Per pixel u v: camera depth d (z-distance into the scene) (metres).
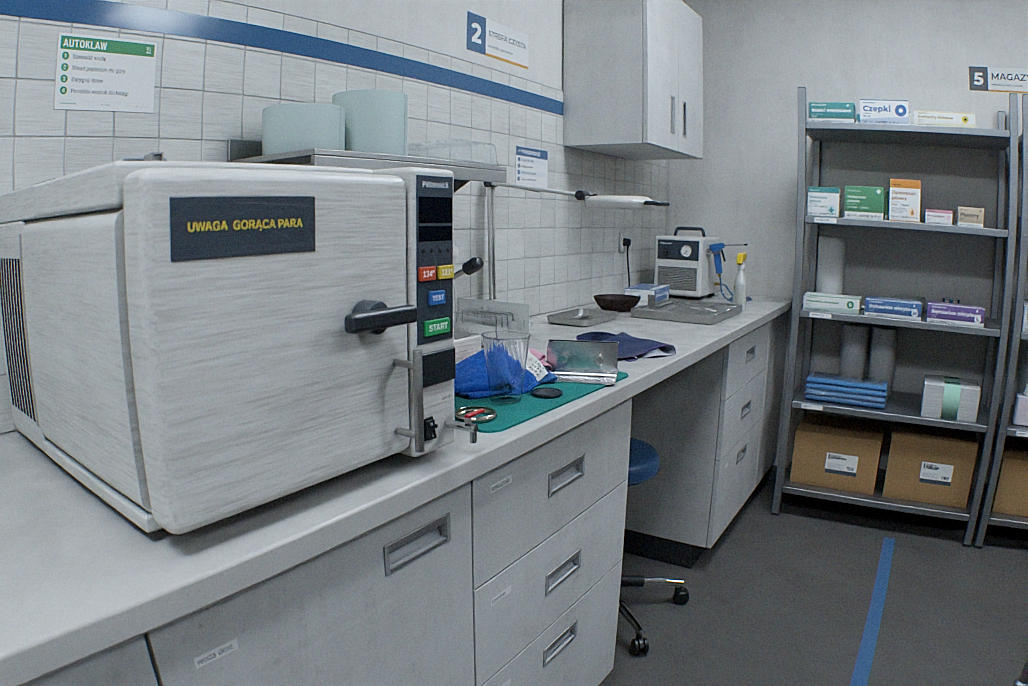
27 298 0.783
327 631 0.782
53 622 0.470
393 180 0.816
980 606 1.878
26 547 0.589
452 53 1.853
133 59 1.066
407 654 0.920
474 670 1.084
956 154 2.516
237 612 0.664
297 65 1.401
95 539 0.633
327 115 1.245
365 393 0.811
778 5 2.844
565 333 2.006
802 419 2.895
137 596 0.538
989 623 1.771
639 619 2.036
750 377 2.487
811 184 2.912
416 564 0.922
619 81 2.250
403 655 0.912
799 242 2.580
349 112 1.370
